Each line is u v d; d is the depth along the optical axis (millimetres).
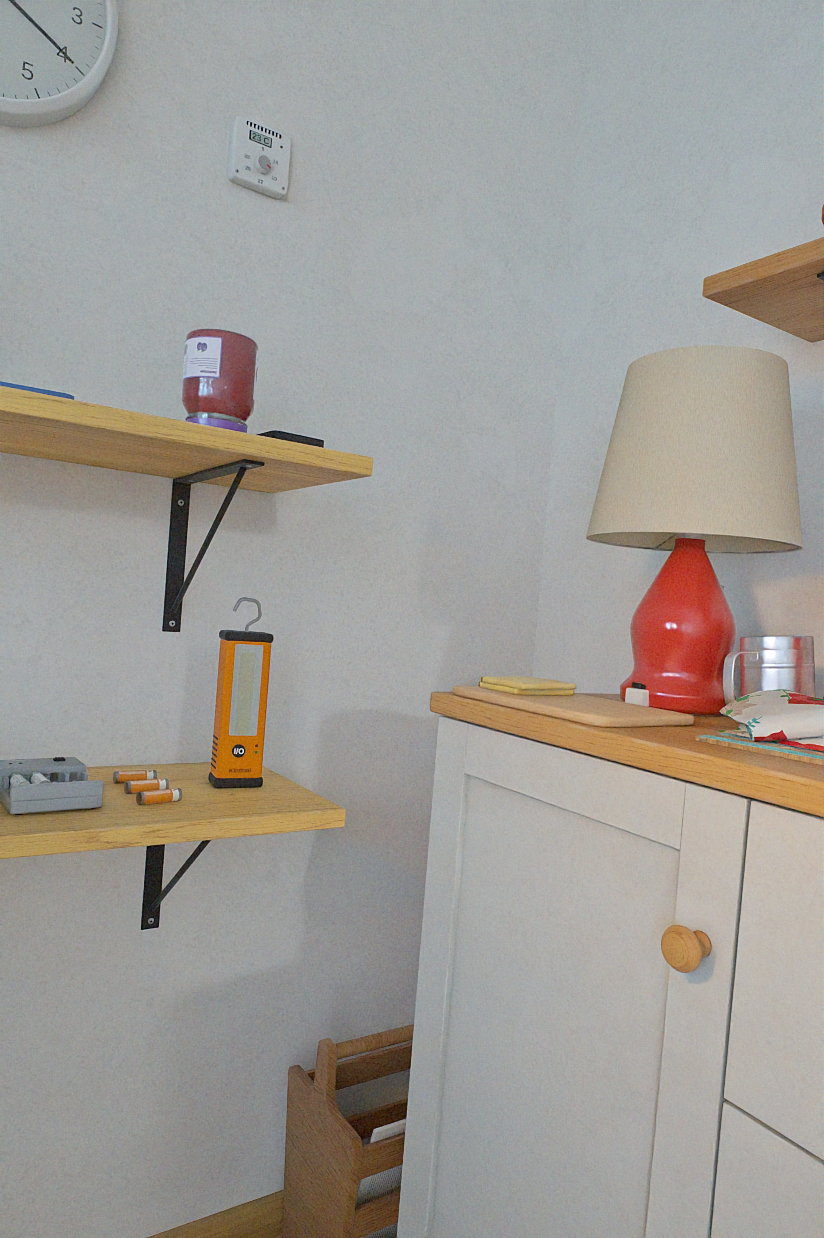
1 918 1004
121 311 1033
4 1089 1019
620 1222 699
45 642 1010
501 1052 837
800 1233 561
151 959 1109
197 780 1016
